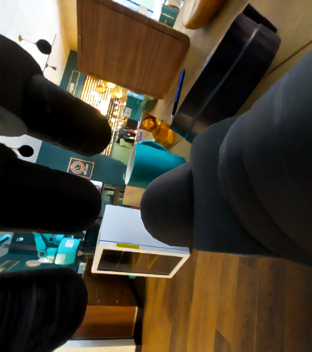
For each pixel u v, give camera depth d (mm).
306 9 157
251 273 1051
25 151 3446
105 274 3394
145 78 549
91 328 2318
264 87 184
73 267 4504
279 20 185
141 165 291
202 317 1365
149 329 2223
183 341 1523
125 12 414
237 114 217
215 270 1343
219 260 1326
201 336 1330
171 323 1768
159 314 2056
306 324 753
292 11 171
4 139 3453
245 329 1009
